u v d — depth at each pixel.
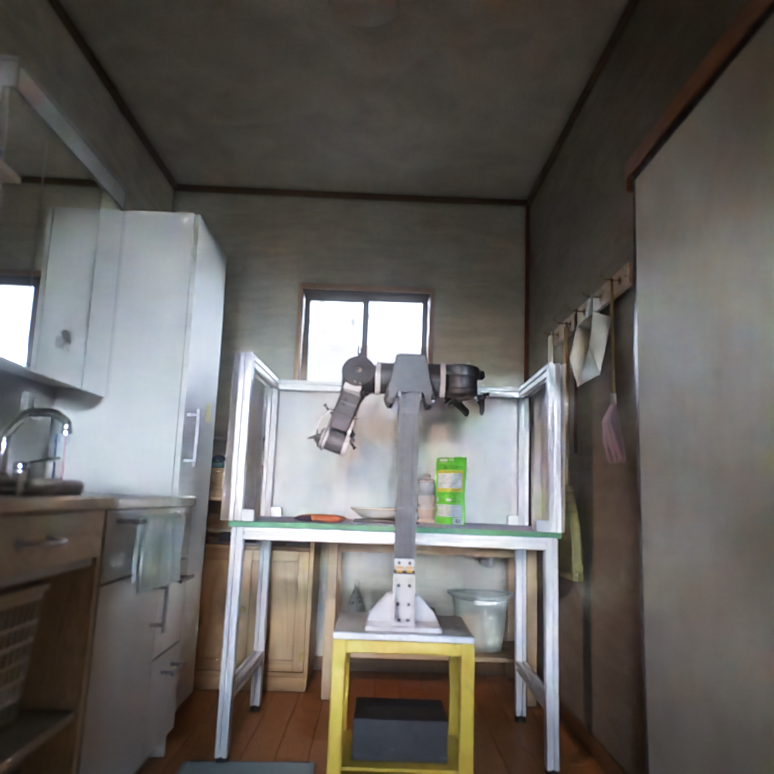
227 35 2.459
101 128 2.725
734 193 1.428
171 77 2.720
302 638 2.964
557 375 2.312
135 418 2.382
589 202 2.607
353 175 3.476
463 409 2.593
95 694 1.575
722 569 1.417
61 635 1.519
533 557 2.938
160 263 2.468
